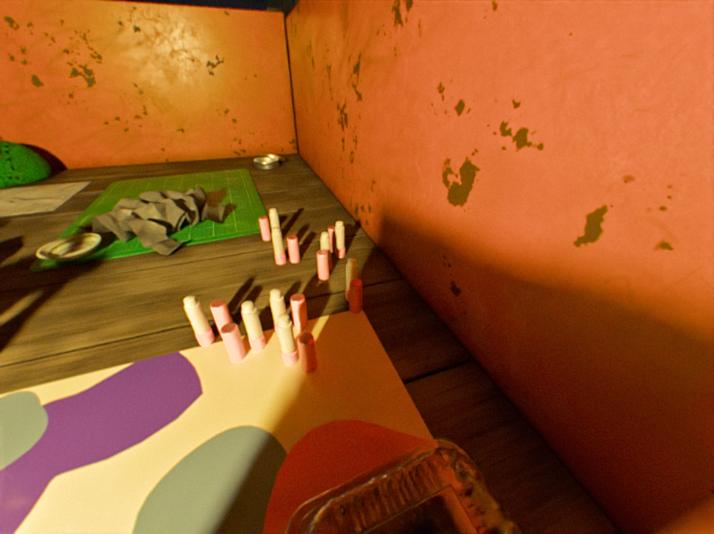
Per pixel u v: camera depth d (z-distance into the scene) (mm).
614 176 180
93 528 213
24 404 295
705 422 160
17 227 657
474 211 304
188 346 361
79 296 446
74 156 1086
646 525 199
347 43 549
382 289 461
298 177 1006
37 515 220
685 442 170
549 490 234
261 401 298
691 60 141
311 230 645
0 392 307
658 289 169
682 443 172
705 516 168
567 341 230
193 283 475
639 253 175
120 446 261
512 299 276
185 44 1022
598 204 191
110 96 1030
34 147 1035
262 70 1138
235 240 604
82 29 922
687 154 148
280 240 499
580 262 209
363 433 271
